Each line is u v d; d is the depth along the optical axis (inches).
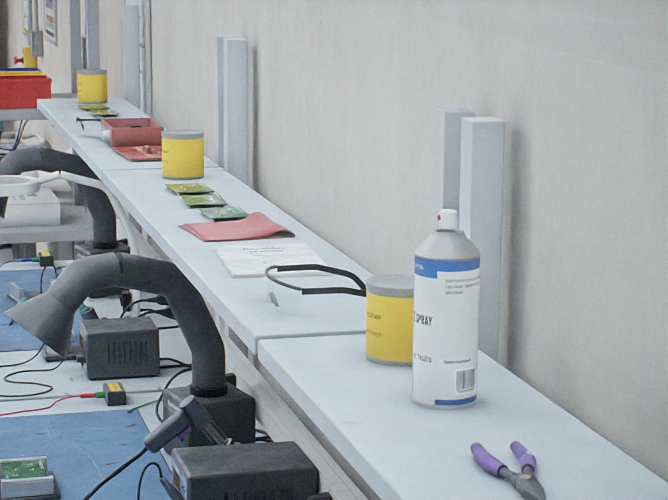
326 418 65.95
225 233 103.43
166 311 146.08
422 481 58.04
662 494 56.95
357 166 103.86
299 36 116.84
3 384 136.99
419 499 56.21
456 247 65.73
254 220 106.73
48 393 134.47
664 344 63.57
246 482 99.39
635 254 65.70
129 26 182.52
